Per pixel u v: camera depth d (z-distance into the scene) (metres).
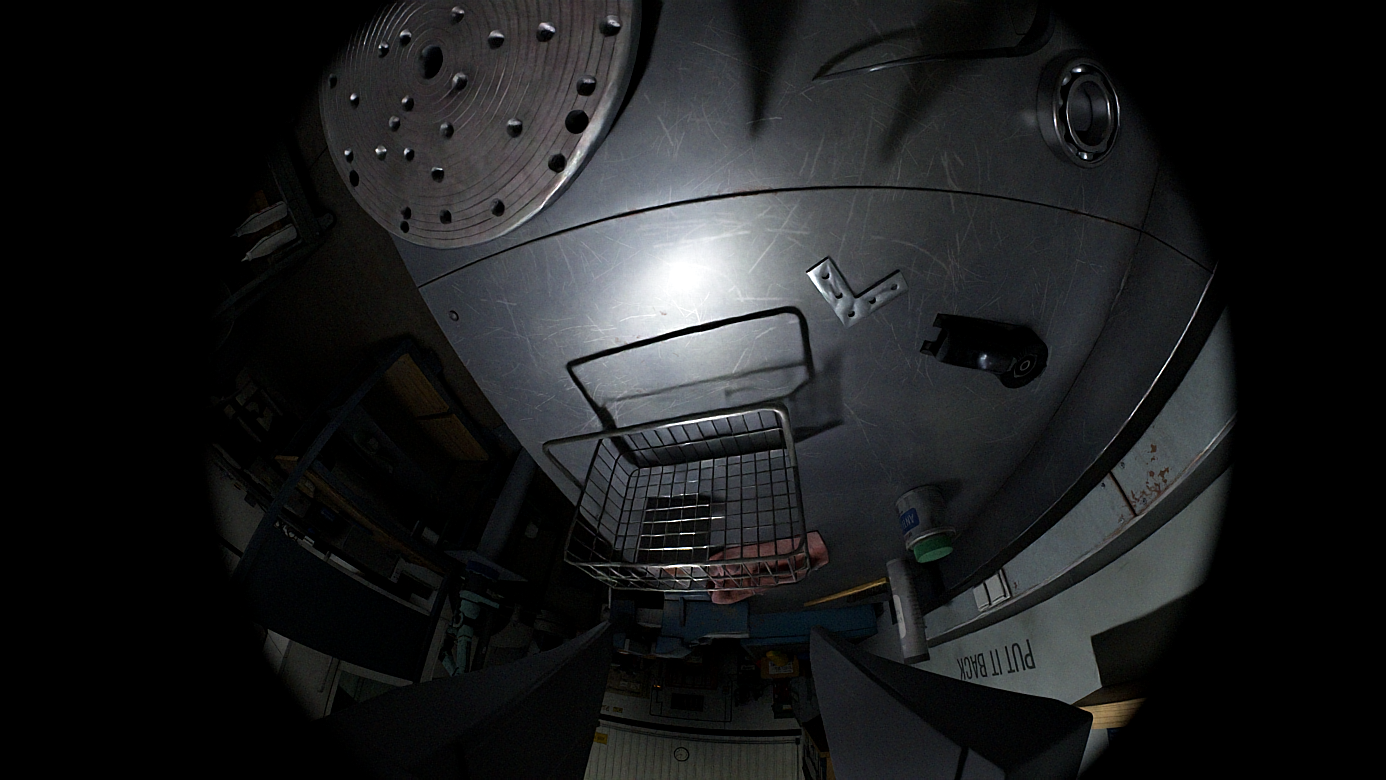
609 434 0.237
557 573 3.942
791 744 5.686
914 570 0.710
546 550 3.272
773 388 0.305
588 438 0.241
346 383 1.139
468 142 0.125
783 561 0.608
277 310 1.082
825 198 0.188
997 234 0.184
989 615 0.462
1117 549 0.209
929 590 0.667
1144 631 0.127
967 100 0.125
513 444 1.866
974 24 0.087
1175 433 0.133
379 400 1.676
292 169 0.493
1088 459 0.250
